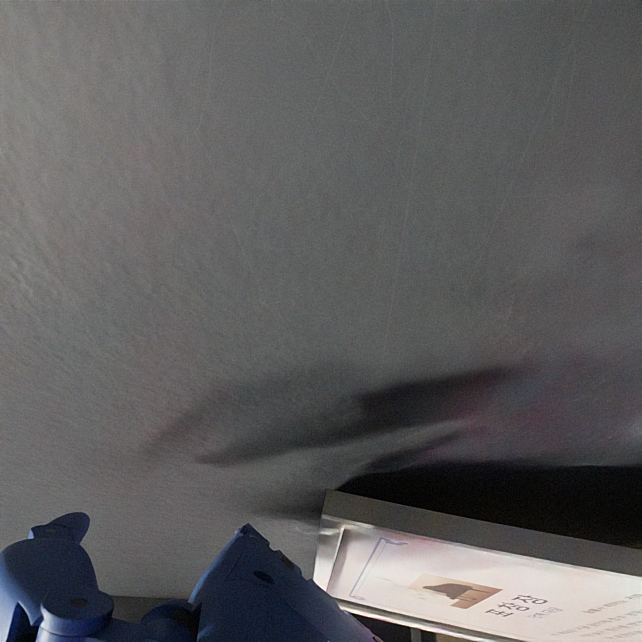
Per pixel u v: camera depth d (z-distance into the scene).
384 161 0.073
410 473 0.177
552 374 0.123
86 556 0.101
